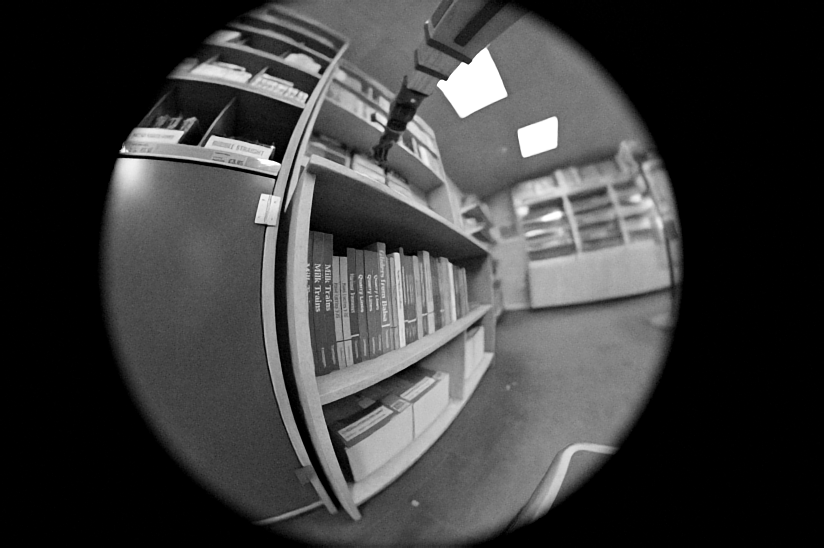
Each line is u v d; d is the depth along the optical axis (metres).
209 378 0.101
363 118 0.603
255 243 0.182
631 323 0.415
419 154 0.999
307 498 0.096
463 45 0.102
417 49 0.155
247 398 0.128
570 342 0.725
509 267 2.633
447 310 0.570
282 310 0.256
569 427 0.188
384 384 0.463
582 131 0.834
